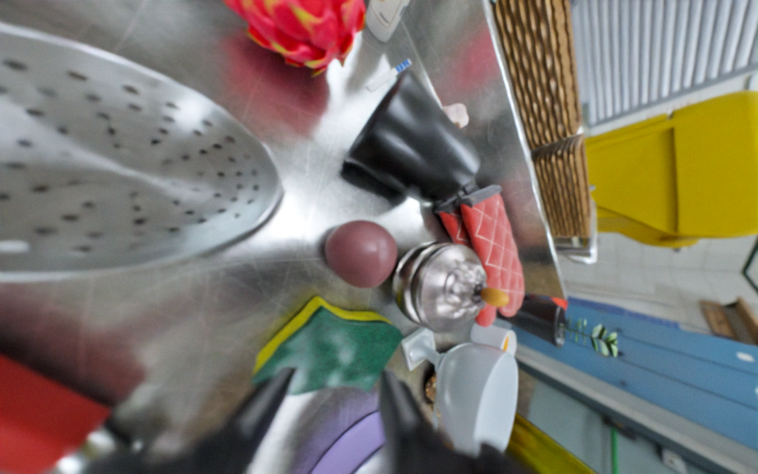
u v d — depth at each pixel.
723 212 0.487
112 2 0.081
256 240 0.110
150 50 0.087
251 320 0.107
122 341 0.079
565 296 0.368
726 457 1.075
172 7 0.092
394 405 0.059
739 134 0.486
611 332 1.533
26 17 0.068
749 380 1.053
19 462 0.054
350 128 0.155
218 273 0.099
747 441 0.906
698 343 1.266
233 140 0.105
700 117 0.538
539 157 0.327
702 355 1.211
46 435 0.058
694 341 1.282
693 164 0.535
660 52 1.234
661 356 1.287
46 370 0.068
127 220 0.076
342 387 0.141
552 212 0.367
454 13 0.172
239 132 0.095
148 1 0.087
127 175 0.079
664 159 0.587
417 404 0.065
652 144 0.612
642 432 1.267
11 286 0.065
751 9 0.993
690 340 1.295
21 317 0.066
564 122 0.258
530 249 0.331
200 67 0.098
